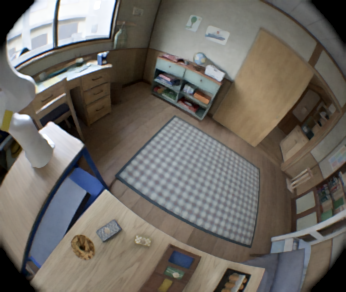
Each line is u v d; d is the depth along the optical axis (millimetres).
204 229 999
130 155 1311
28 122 219
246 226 1087
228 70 1608
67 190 656
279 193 1574
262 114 1693
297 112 3053
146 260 255
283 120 3635
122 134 1458
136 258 251
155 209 1028
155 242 302
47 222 428
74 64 972
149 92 2289
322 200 782
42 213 241
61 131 474
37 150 288
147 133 1585
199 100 1881
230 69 1580
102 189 873
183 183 1275
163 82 1984
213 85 1552
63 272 113
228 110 2015
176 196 1161
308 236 651
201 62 1518
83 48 937
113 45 1305
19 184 216
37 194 255
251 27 937
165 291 185
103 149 1248
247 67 1386
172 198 1137
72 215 566
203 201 1197
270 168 1925
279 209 1348
